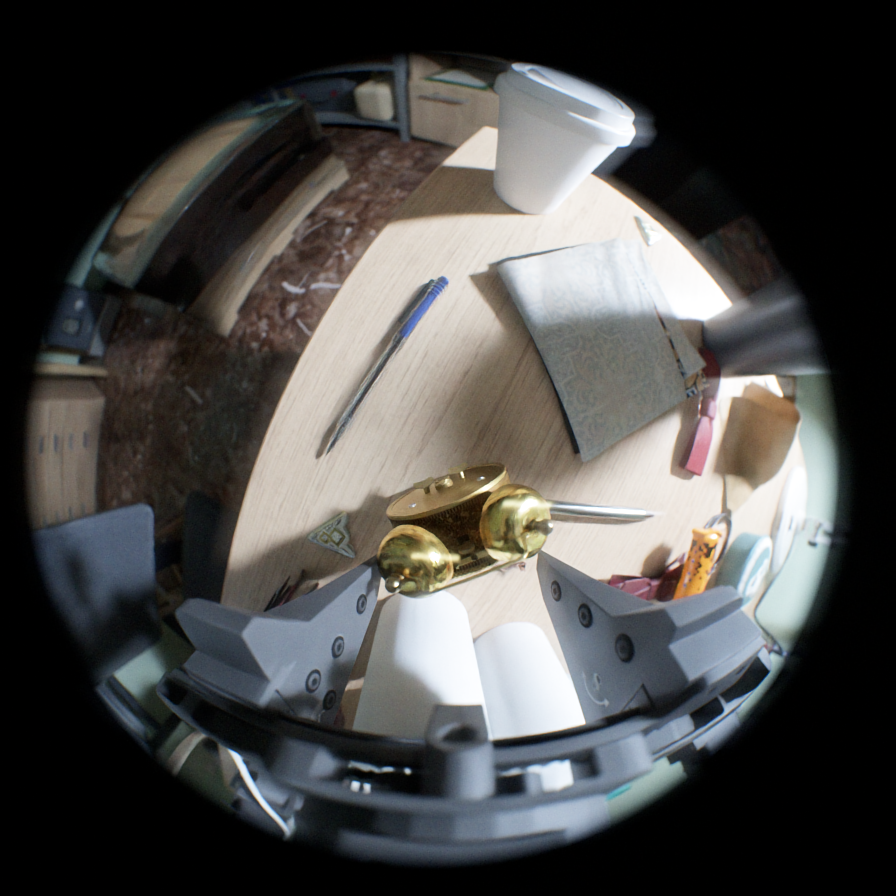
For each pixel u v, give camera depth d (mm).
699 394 177
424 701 93
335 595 82
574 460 186
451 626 155
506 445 184
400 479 186
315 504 188
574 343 168
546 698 118
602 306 164
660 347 167
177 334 852
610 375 170
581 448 179
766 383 170
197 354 869
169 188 312
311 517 189
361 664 206
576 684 68
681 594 168
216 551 476
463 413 182
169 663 764
